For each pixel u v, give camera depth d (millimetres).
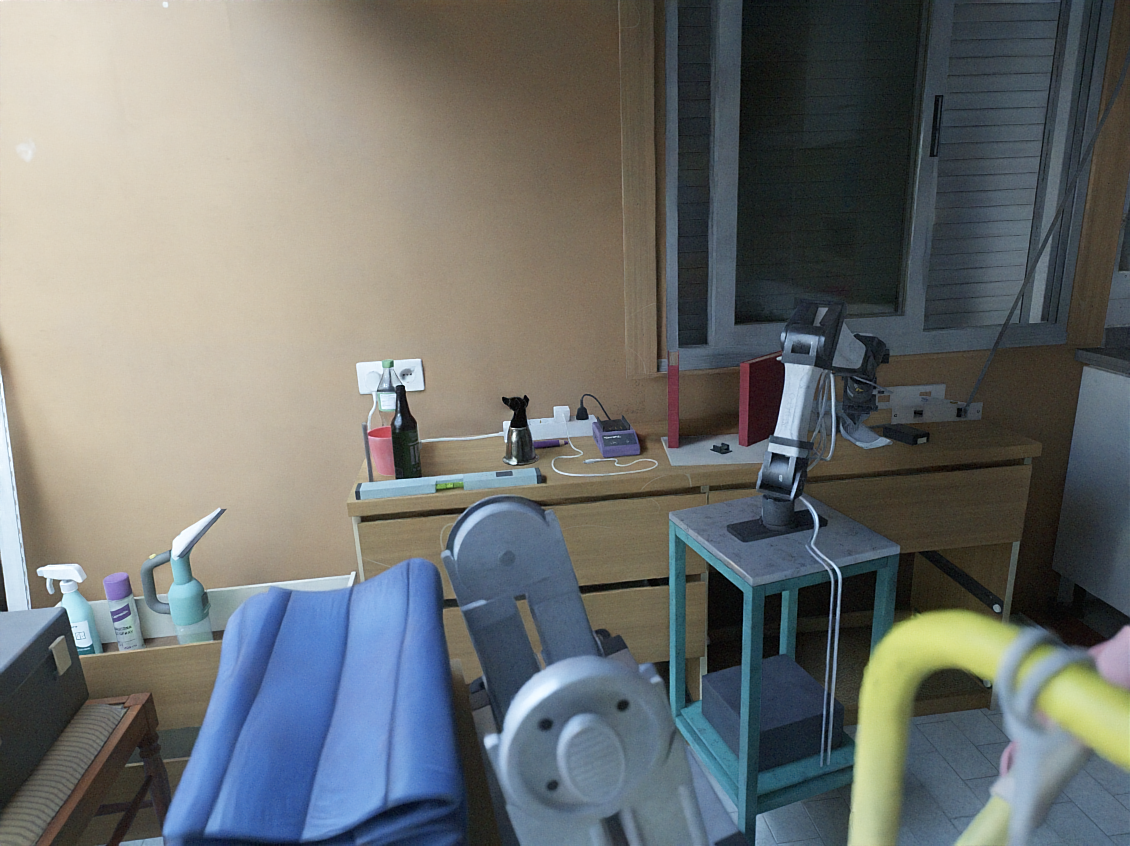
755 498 1659
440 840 631
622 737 632
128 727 1423
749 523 1512
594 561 1703
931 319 2299
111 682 1585
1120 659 551
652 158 1896
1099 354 2129
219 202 1807
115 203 1778
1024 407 2248
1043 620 2375
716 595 2253
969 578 2041
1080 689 302
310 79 1759
